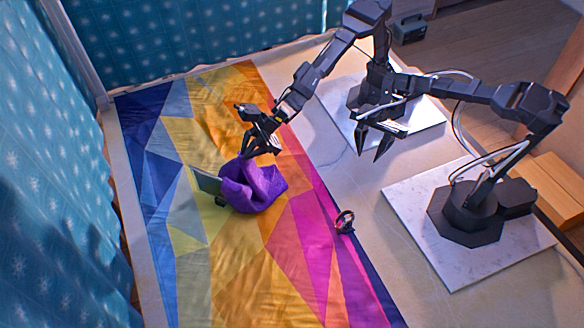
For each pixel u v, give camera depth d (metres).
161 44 1.508
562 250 1.138
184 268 1.131
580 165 2.092
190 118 1.472
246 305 1.066
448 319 1.034
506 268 1.110
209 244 1.173
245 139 1.124
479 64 2.850
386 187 1.260
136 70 1.541
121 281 1.042
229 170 1.181
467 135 1.399
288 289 1.089
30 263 0.576
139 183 1.306
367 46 1.695
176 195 1.276
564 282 1.084
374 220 1.208
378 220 1.207
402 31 2.884
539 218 1.202
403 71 1.495
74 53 1.349
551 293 1.067
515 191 1.176
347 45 1.082
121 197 1.277
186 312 1.059
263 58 1.664
